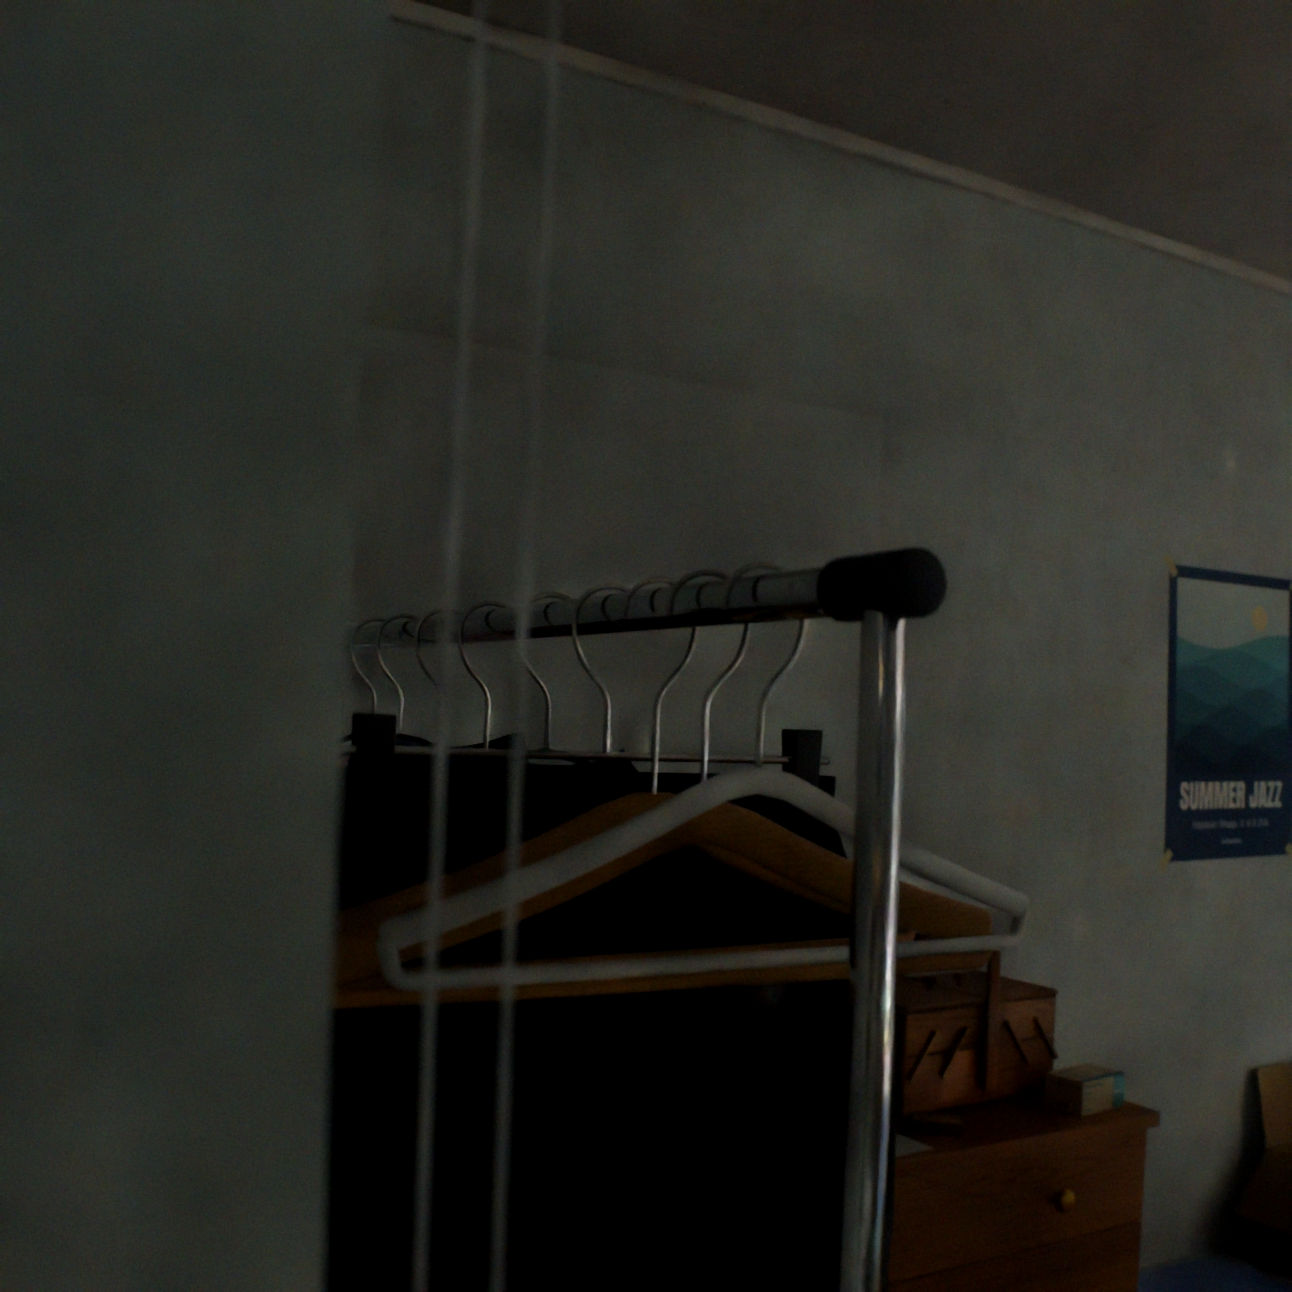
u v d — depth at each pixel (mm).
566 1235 799
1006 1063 1881
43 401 253
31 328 252
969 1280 1691
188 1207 262
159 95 265
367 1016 751
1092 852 2467
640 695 2000
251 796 271
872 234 2245
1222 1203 2644
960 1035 1830
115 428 260
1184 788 2599
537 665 1919
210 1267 264
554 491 1939
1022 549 2396
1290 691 2778
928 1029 1804
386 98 1825
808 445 2166
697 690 2050
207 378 269
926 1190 1657
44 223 254
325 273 282
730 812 728
